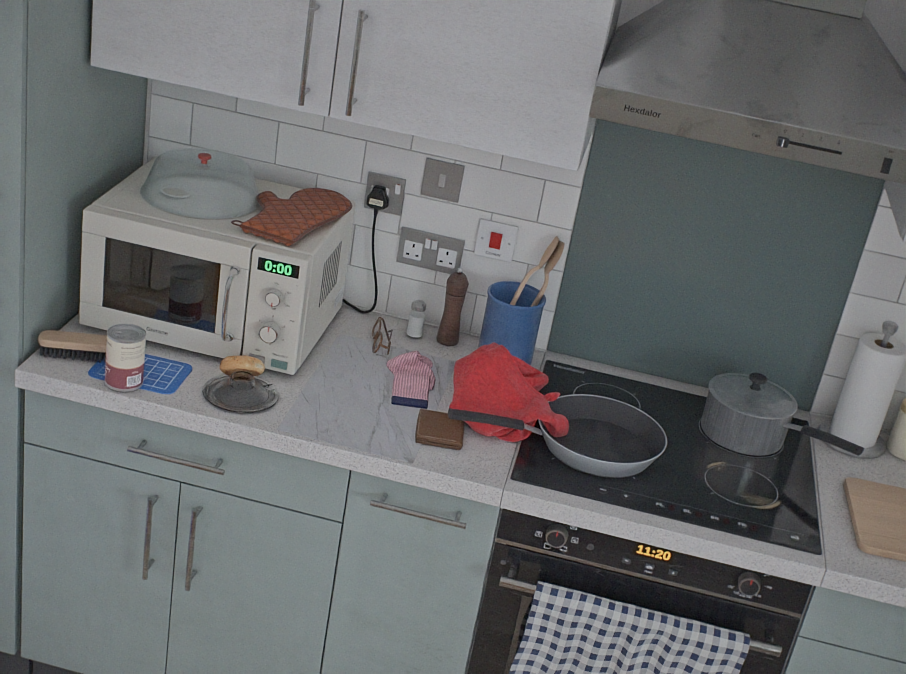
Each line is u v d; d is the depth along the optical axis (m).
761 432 2.669
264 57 2.494
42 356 2.619
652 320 2.909
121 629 2.837
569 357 2.981
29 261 2.538
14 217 2.460
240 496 2.633
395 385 2.719
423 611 2.653
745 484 2.594
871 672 2.499
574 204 2.830
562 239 2.869
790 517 2.511
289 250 2.599
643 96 2.231
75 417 2.625
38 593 2.841
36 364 2.588
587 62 2.374
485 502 2.469
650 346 2.936
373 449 2.502
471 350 2.935
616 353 2.960
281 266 2.577
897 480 2.714
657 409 2.814
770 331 2.864
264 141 2.914
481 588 2.600
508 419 2.541
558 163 2.464
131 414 2.548
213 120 2.917
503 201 2.860
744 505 2.523
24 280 2.538
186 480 2.635
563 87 2.402
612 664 2.539
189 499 2.653
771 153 2.227
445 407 2.690
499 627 2.635
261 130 2.904
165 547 2.718
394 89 2.468
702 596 2.508
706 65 2.266
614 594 2.546
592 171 2.794
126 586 2.783
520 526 2.524
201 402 2.558
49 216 2.580
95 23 2.534
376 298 2.989
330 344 2.856
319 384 2.691
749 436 2.675
